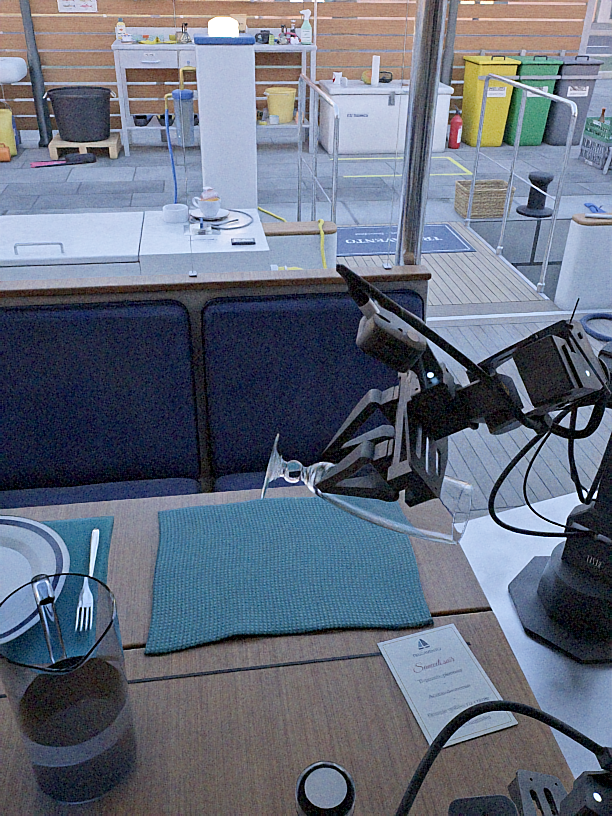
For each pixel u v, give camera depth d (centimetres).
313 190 393.5
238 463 169.0
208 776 74.1
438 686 83.7
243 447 167.1
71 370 153.2
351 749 76.9
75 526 106.9
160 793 72.5
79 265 258.1
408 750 76.9
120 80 605.2
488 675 85.3
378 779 74.1
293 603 94.2
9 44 631.2
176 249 264.5
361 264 414.4
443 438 61.1
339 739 77.9
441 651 88.0
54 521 107.9
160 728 78.7
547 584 105.2
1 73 582.8
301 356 159.5
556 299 368.5
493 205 490.1
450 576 99.2
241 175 454.1
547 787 58.0
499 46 691.7
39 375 153.3
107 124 631.6
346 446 66.0
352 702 81.8
